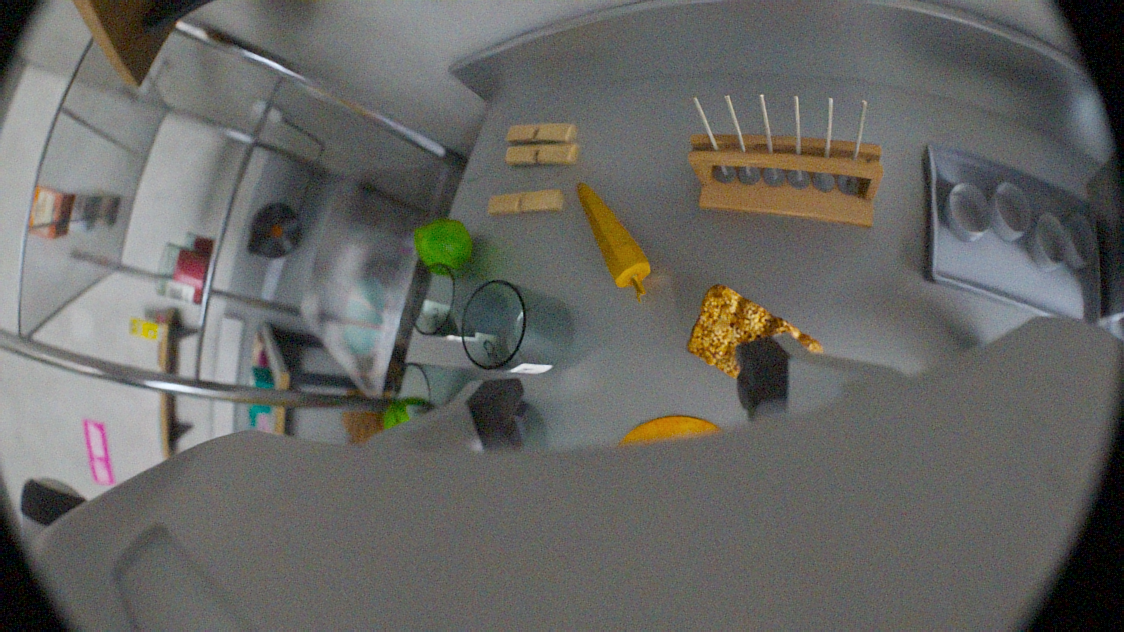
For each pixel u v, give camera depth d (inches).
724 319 8.95
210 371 43.11
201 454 1.98
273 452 2.06
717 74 10.80
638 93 12.81
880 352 6.50
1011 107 3.04
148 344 33.10
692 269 10.33
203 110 27.99
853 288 7.28
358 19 12.76
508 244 15.27
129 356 29.99
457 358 15.75
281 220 30.15
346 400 17.69
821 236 8.05
